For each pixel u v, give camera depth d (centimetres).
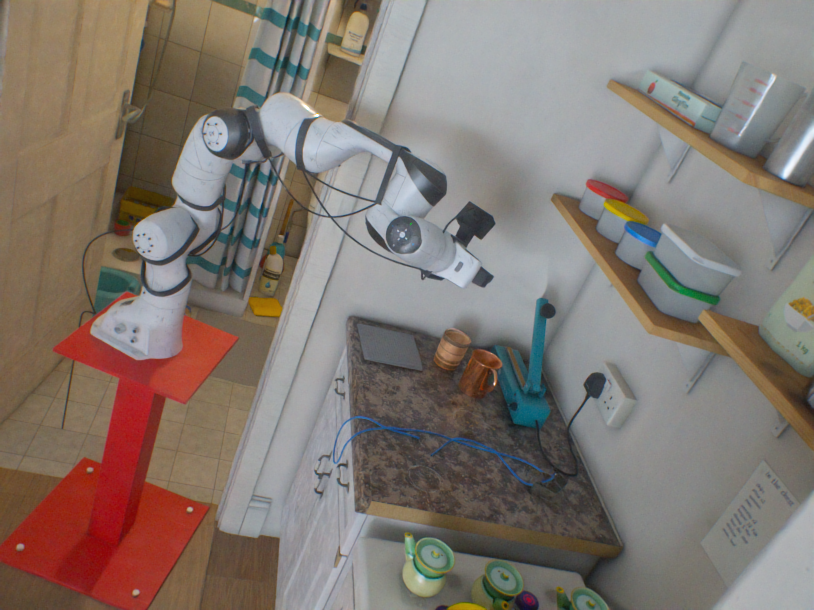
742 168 112.9
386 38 157.2
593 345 184.8
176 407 271.3
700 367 142.4
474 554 149.9
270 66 277.7
